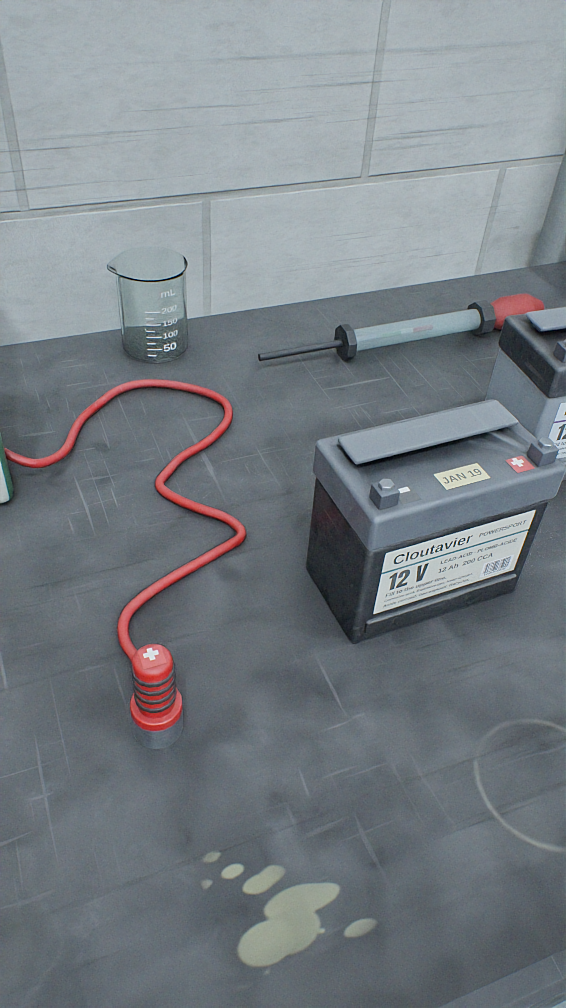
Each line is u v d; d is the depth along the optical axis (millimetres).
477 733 534
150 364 836
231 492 697
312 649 577
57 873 455
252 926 439
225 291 1001
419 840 479
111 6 759
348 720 536
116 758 507
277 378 830
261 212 949
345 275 1052
